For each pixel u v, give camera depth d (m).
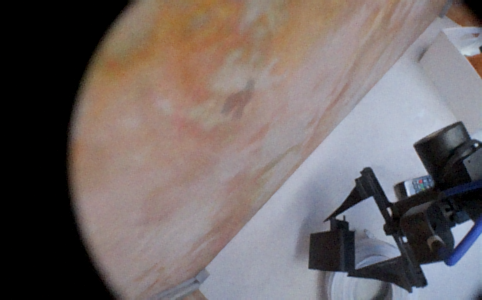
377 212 0.412
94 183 0.076
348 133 0.470
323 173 0.439
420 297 0.358
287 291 0.365
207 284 0.367
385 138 0.466
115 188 0.088
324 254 0.288
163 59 0.069
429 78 0.526
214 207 0.210
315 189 0.427
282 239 0.396
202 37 0.076
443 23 0.610
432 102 0.500
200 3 0.065
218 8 0.072
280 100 0.167
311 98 0.220
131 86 0.066
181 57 0.075
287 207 0.415
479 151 0.189
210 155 0.139
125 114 0.071
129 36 0.054
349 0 0.140
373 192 0.247
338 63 0.212
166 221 0.148
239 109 0.130
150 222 0.131
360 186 0.248
